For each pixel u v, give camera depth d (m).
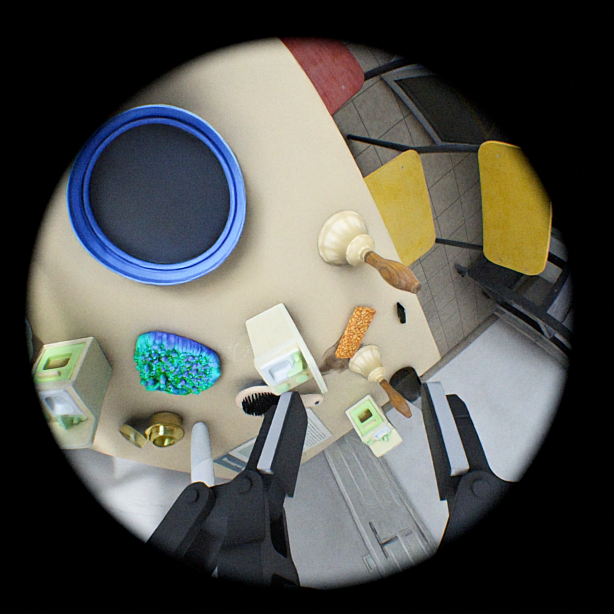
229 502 0.069
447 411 0.076
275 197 0.291
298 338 0.311
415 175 0.659
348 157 0.293
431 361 0.679
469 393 2.046
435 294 1.742
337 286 0.403
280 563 0.058
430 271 1.583
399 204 0.696
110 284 0.276
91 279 0.263
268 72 0.214
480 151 0.480
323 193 0.309
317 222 0.329
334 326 0.454
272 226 0.310
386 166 0.616
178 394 0.380
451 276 1.696
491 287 1.373
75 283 0.258
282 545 0.069
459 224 1.442
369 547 0.960
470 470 0.061
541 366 1.773
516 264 0.612
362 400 0.649
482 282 1.425
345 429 0.725
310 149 0.273
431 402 0.081
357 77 0.470
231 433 0.531
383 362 0.586
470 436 0.070
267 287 0.357
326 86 0.465
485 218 0.603
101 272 0.264
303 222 0.322
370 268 0.407
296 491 0.917
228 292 0.340
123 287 0.284
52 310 0.261
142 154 0.215
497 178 0.493
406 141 1.036
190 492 0.073
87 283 0.264
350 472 1.473
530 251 0.544
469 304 2.003
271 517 0.074
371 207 0.344
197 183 0.249
